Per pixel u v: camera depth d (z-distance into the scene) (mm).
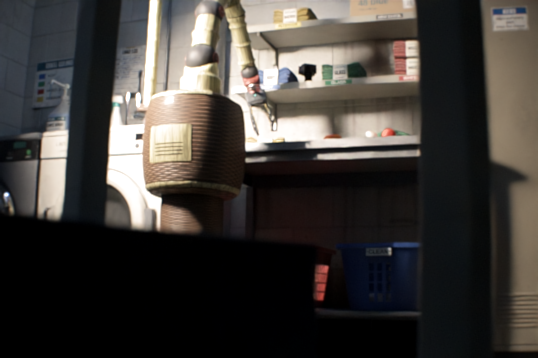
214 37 2694
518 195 2725
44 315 251
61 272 259
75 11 4186
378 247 2728
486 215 370
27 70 4242
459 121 366
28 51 4253
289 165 3235
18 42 4153
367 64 3510
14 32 4113
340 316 3292
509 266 2694
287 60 3659
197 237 312
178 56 3882
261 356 334
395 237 3329
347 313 2715
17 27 4141
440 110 375
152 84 2670
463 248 354
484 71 386
